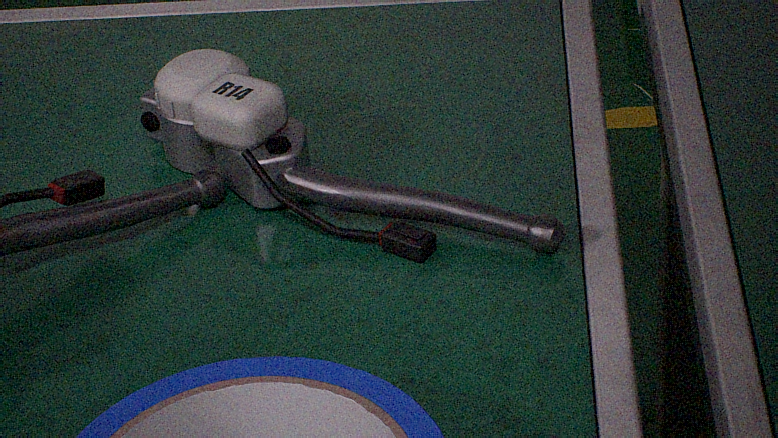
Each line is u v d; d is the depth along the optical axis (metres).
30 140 0.578
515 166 0.540
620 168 1.991
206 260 0.510
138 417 0.414
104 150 0.569
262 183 0.521
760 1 0.620
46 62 0.625
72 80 0.611
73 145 0.573
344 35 0.624
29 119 0.590
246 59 0.614
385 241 0.502
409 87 0.588
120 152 0.567
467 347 0.465
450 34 0.618
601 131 0.553
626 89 2.143
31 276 0.510
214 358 0.470
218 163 0.537
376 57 0.608
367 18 0.633
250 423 0.429
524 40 0.609
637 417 0.436
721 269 0.485
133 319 0.488
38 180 0.556
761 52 0.588
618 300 0.477
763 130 0.546
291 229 0.520
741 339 0.458
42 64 0.623
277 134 0.528
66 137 0.578
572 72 0.586
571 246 0.501
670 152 0.564
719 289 0.477
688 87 0.572
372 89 0.588
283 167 0.519
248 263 0.507
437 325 0.474
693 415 1.005
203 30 0.636
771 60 0.583
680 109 0.560
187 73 0.538
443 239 0.509
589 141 0.548
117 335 0.482
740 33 0.601
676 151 0.543
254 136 0.519
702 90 0.571
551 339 0.465
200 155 0.544
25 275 0.511
